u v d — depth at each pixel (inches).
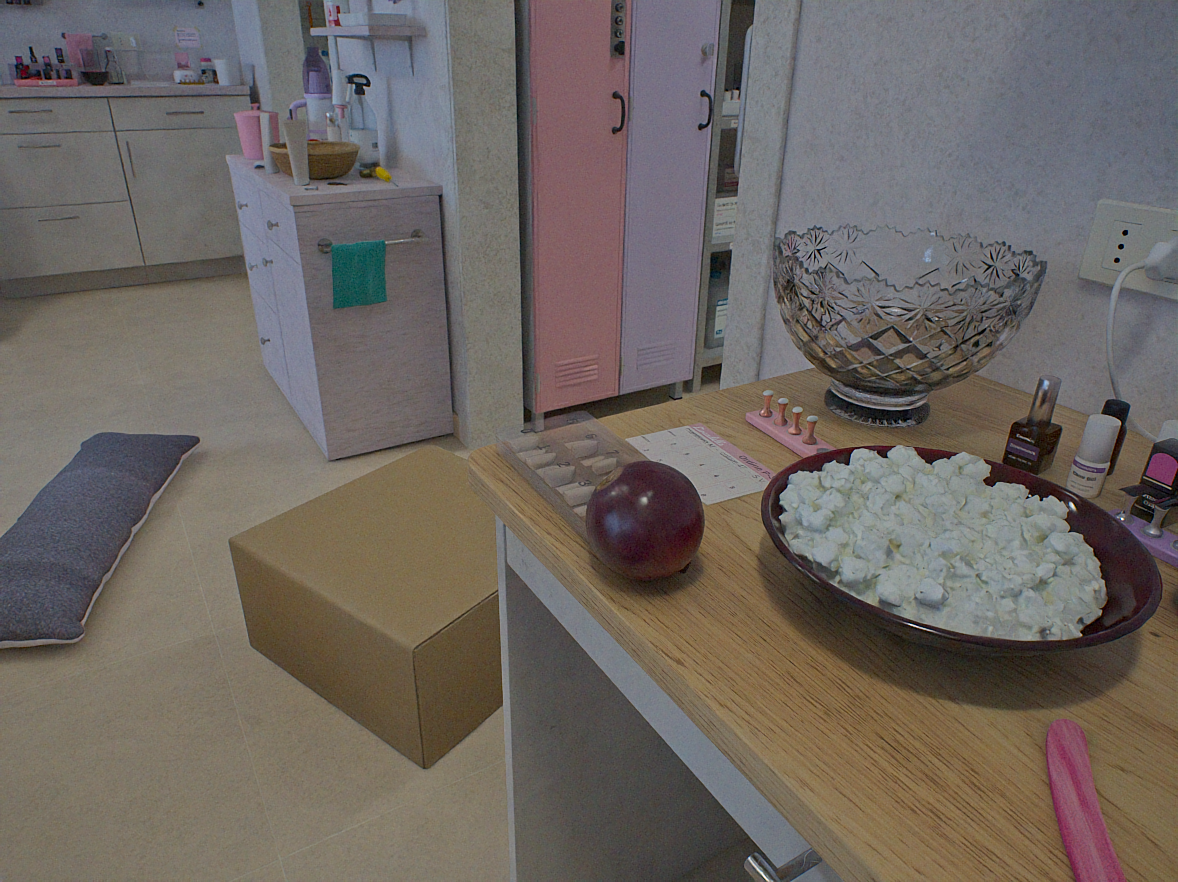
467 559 57.35
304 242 81.10
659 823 43.06
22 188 140.23
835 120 40.58
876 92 38.21
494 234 86.27
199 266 161.64
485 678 55.71
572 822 39.02
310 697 59.07
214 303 147.00
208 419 102.06
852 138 39.94
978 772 16.42
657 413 32.27
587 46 82.75
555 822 38.32
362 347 88.43
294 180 84.16
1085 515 21.92
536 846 38.27
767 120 43.87
